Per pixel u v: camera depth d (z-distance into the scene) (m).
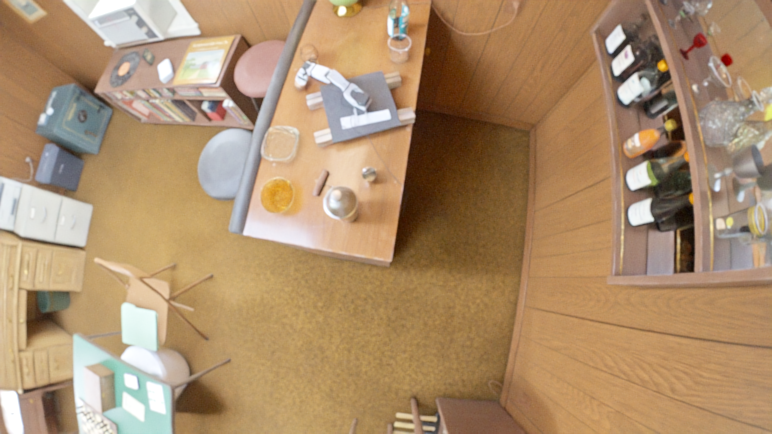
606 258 1.076
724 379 0.398
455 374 1.807
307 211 0.975
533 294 1.706
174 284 1.901
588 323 1.107
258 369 1.807
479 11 1.162
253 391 1.777
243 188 0.967
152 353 1.400
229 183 1.257
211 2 1.214
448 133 2.091
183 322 1.853
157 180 2.042
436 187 2.022
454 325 1.865
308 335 1.853
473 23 1.244
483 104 1.919
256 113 1.903
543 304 1.555
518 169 2.046
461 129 2.097
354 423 1.675
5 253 1.067
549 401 1.224
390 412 1.762
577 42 1.166
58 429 1.567
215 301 1.885
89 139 1.932
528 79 1.553
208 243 1.956
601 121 1.199
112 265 1.147
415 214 1.990
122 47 1.507
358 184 0.990
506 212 1.992
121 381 1.111
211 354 1.817
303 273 1.924
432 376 1.806
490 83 1.680
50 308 1.590
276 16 1.345
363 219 0.970
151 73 1.437
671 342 0.634
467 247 1.952
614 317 0.947
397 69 1.069
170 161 2.068
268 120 1.019
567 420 1.032
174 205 2.005
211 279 1.911
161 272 1.915
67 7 0.966
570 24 1.076
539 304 1.603
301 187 0.989
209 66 1.412
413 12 1.124
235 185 1.259
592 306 1.107
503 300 1.890
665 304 0.702
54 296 1.651
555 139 1.688
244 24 1.404
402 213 1.992
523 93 1.695
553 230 1.596
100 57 1.581
